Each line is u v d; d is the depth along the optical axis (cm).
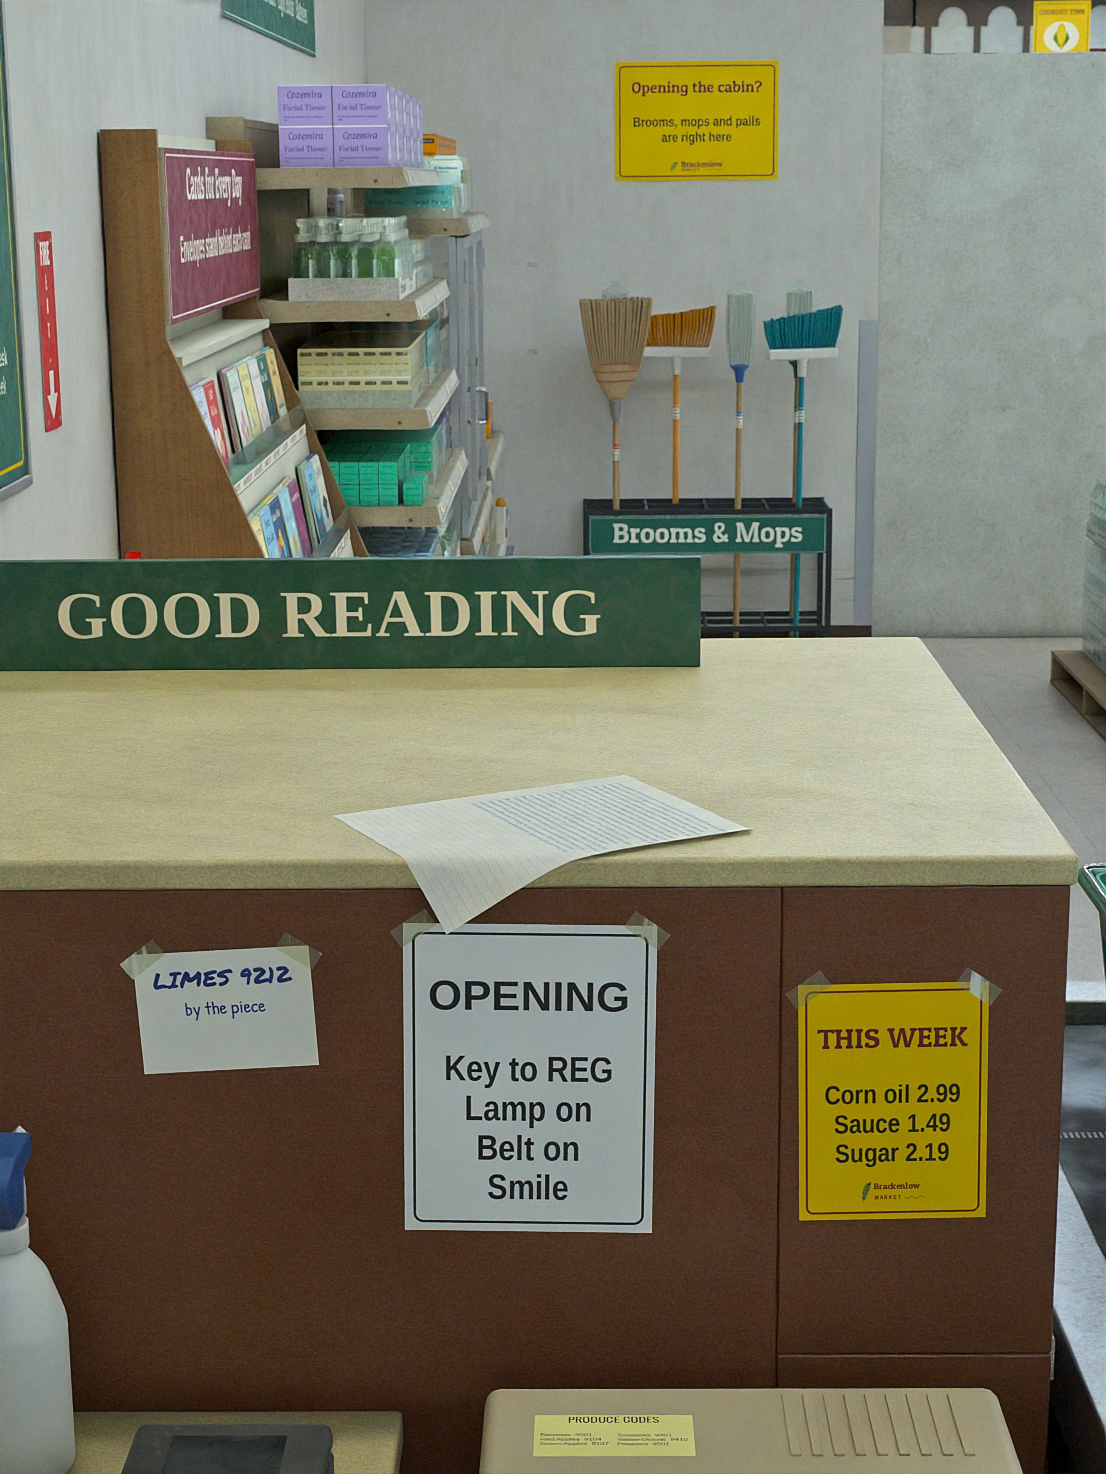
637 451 933.5
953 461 956.5
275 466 478.6
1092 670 846.8
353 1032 189.5
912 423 953.3
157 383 413.2
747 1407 182.8
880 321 944.5
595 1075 189.9
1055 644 957.4
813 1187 191.8
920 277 940.4
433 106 905.1
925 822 194.7
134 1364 196.3
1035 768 757.8
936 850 186.6
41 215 362.9
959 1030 188.6
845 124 904.4
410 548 558.1
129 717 235.9
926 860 185.1
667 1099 190.4
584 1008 188.7
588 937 187.3
